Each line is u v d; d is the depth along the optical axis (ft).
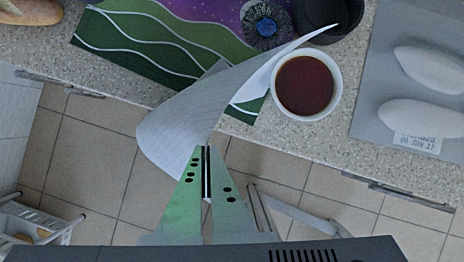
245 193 4.439
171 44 1.442
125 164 4.404
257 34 1.423
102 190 4.409
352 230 4.477
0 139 3.768
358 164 1.474
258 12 1.417
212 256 0.358
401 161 1.477
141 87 1.450
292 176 4.443
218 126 1.460
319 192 4.455
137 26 1.437
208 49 1.445
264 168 4.435
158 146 1.136
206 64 1.446
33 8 1.321
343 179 4.456
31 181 4.390
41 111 4.367
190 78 1.447
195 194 0.544
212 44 1.444
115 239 4.429
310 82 1.329
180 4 1.437
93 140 4.389
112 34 1.436
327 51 1.459
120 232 4.427
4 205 3.954
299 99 1.330
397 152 1.476
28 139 4.374
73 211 4.410
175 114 0.937
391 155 1.476
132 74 1.448
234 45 1.446
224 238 0.432
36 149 4.379
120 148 4.398
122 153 4.400
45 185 4.394
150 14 1.436
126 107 4.385
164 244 0.418
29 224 4.136
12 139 4.008
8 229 4.133
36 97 4.276
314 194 4.454
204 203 4.434
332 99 1.313
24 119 4.148
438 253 4.508
